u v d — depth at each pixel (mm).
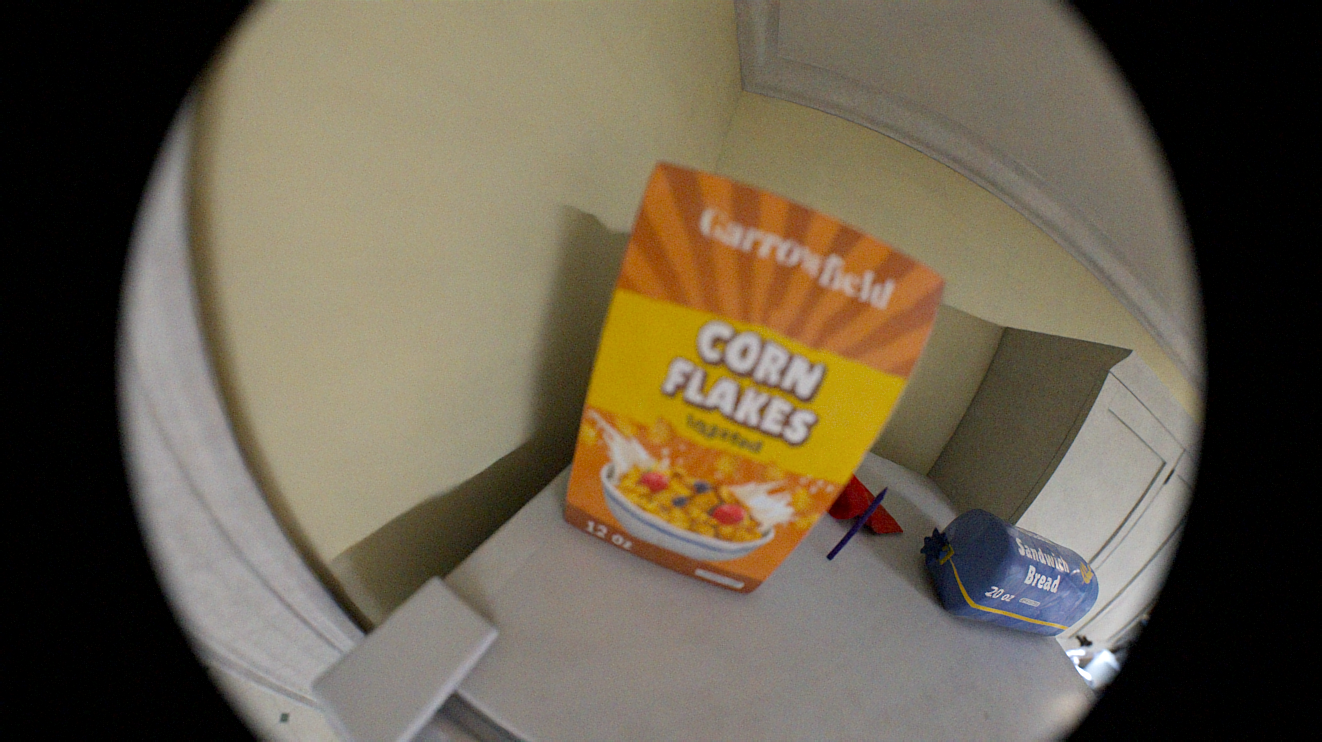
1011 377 437
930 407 608
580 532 227
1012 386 429
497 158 156
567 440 471
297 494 91
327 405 106
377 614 152
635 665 136
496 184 167
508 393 279
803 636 174
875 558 277
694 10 238
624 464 194
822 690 129
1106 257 276
